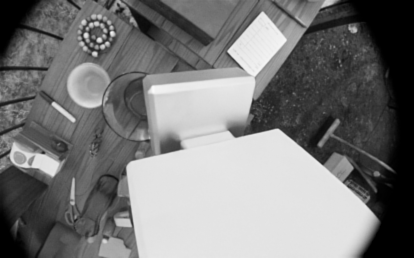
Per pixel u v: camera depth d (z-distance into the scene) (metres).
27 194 0.497
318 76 1.506
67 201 0.610
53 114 0.520
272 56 0.500
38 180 0.569
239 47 0.472
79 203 0.618
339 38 1.427
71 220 0.635
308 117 1.610
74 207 0.608
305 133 1.655
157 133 0.053
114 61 0.503
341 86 1.566
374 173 1.600
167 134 0.054
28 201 0.481
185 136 0.057
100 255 0.691
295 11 0.469
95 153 0.541
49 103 0.509
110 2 1.089
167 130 0.053
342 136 1.733
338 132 1.711
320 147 1.595
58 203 0.608
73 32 0.463
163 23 0.441
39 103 0.504
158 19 0.435
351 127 1.719
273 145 0.054
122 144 0.577
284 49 0.498
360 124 1.728
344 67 1.514
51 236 0.559
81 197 0.613
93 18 0.449
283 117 1.574
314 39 1.404
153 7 0.406
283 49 0.498
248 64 0.489
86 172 0.588
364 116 1.707
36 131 0.510
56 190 0.592
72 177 0.587
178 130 0.054
